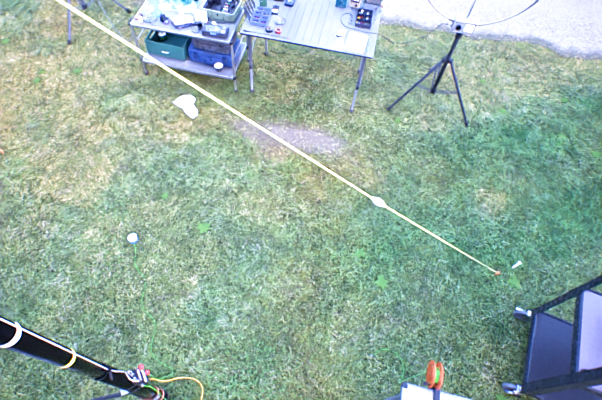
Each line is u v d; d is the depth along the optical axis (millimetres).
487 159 3681
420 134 3782
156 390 2181
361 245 3201
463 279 3090
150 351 2745
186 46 3837
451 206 3412
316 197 3406
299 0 3600
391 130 3799
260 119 3805
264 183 3440
